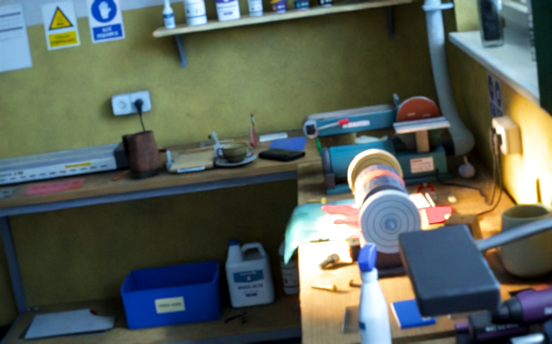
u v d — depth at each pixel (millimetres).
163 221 4778
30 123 4671
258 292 4446
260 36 4564
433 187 3389
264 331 4212
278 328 4208
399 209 2437
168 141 4685
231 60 4592
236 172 4016
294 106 4640
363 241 2755
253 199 4747
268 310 4390
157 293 4334
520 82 2718
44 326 4514
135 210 4767
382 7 4526
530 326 2027
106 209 4767
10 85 4629
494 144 3050
